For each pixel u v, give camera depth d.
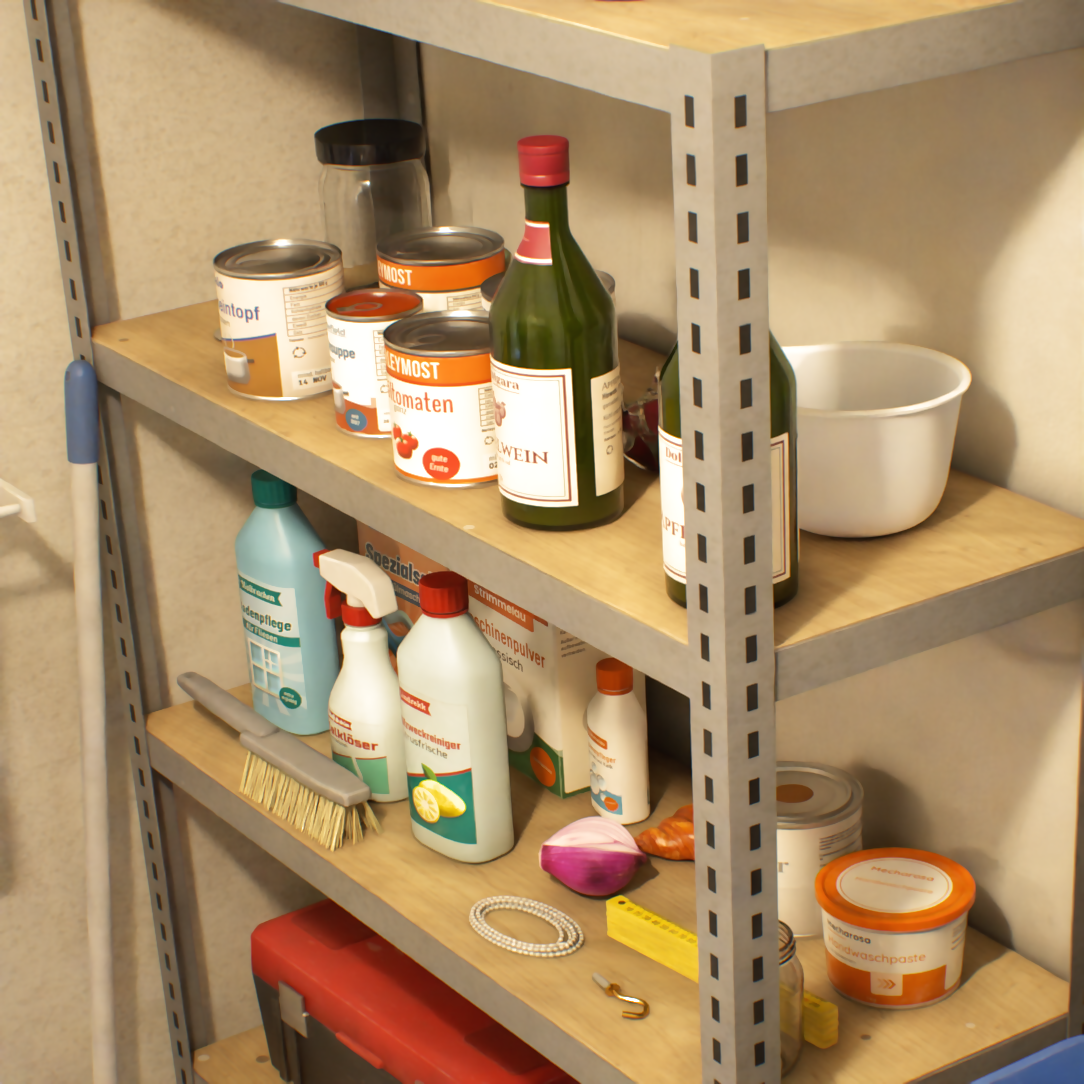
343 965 2.626
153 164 2.475
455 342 2.028
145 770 2.615
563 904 2.266
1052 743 2.067
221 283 2.215
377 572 2.358
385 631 2.398
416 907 2.272
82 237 2.405
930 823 2.223
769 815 1.825
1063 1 1.705
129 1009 2.812
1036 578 1.887
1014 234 1.926
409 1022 2.530
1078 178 1.858
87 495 2.447
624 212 2.302
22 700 2.607
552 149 1.859
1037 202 1.898
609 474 1.957
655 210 2.266
